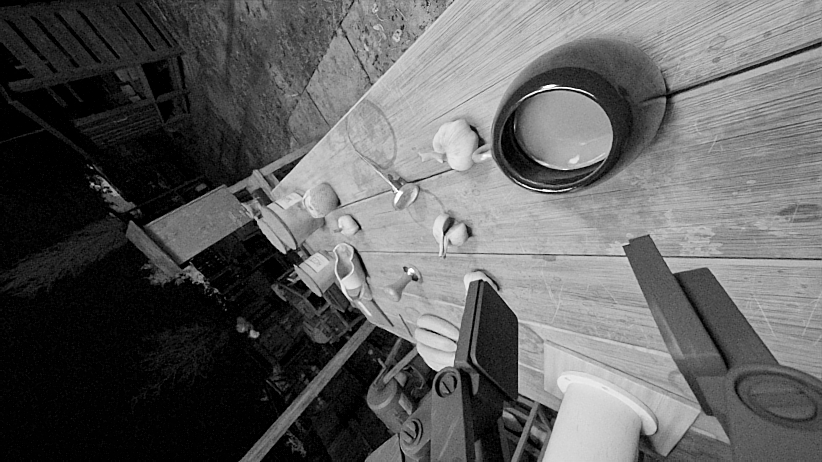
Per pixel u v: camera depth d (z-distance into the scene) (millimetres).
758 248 198
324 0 1225
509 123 246
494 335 100
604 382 383
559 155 239
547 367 466
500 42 226
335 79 1494
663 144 197
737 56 153
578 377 408
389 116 362
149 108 3200
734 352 53
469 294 109
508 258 379
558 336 411
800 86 146
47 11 2154
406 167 403
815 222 172
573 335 388
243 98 2471
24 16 2084
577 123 215
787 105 152
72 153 13767
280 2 1420
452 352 624
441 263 507
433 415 82
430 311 687
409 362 2372
